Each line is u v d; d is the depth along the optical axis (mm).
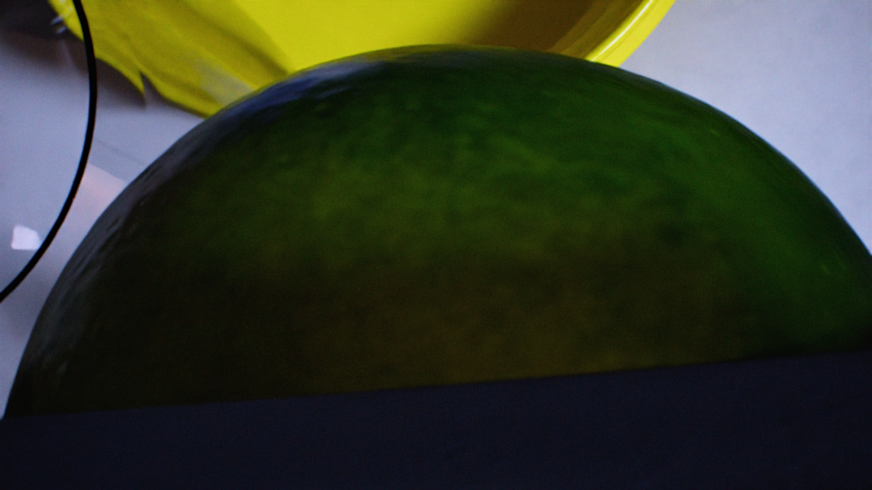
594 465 65
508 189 117
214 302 116
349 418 71
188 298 118
